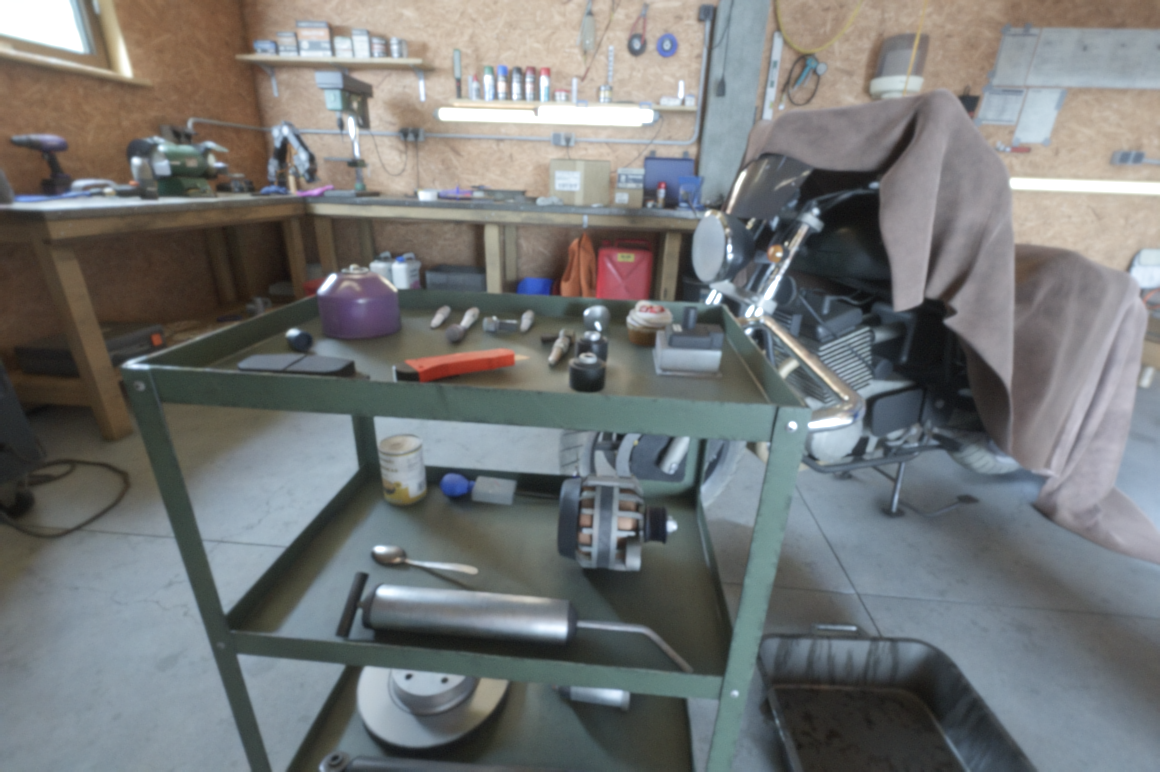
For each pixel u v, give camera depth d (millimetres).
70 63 2427
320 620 688
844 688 1144
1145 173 3285
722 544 1595
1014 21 3045
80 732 1004
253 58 3235
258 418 2287
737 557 1541
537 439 2193
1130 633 1323
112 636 1210
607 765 855
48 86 2250
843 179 1375
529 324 788
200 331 2670
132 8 2605
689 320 644
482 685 956
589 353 606
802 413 456
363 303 697
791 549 1584
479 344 710
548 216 3042
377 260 3391
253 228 3563
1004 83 3162
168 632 1226
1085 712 1115
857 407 484
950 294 1112
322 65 3354
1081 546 1646
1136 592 1462
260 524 1608
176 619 1261
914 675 1132
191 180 2590
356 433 963
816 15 3108
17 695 1069
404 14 3272
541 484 994
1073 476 1830
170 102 2855
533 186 3599
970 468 1939
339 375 551
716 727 616
